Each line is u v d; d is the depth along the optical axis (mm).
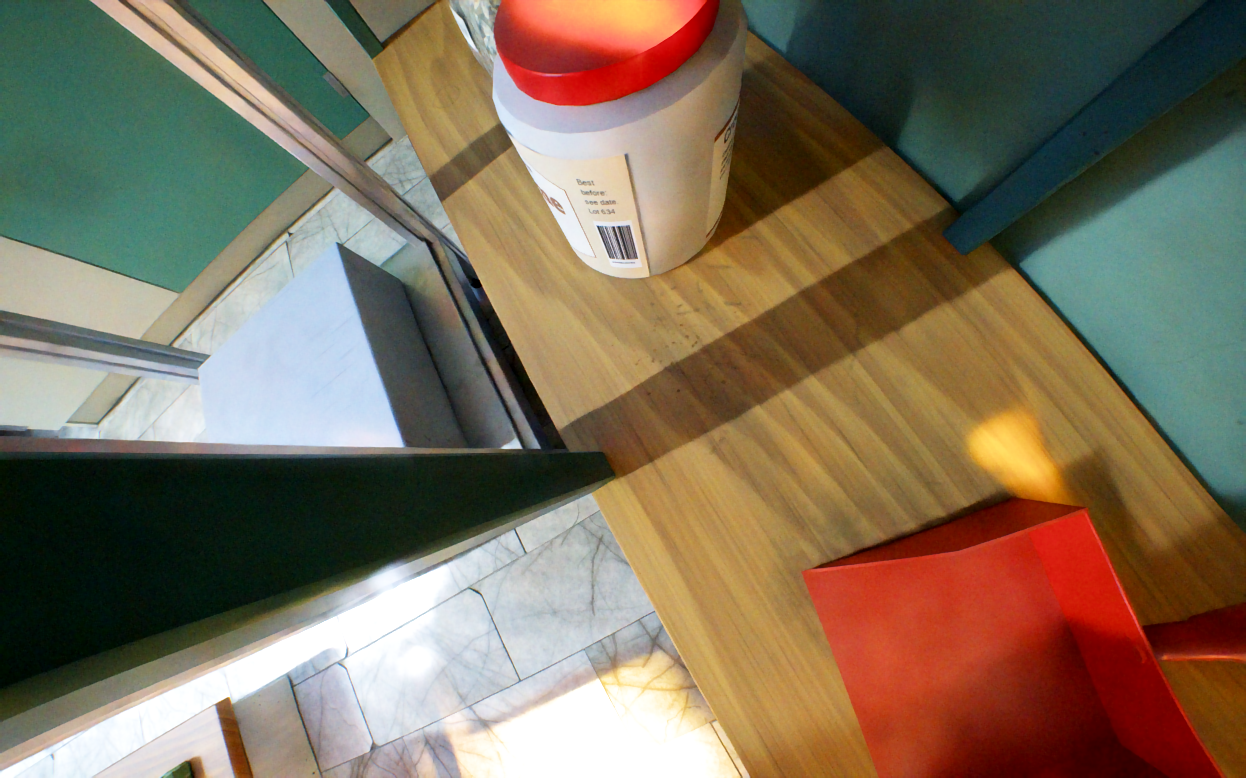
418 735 502
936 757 235
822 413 300
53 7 363
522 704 479
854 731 252
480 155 440
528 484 157
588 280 371
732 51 183
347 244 722
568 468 219
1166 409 240
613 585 483
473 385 415
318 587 58
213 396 378
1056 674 226
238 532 50
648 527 314
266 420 349
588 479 244
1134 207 202
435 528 91
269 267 777
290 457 66
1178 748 174
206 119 526
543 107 197
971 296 288
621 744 443
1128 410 246
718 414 319
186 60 213
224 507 50
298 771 499
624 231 274
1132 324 236
